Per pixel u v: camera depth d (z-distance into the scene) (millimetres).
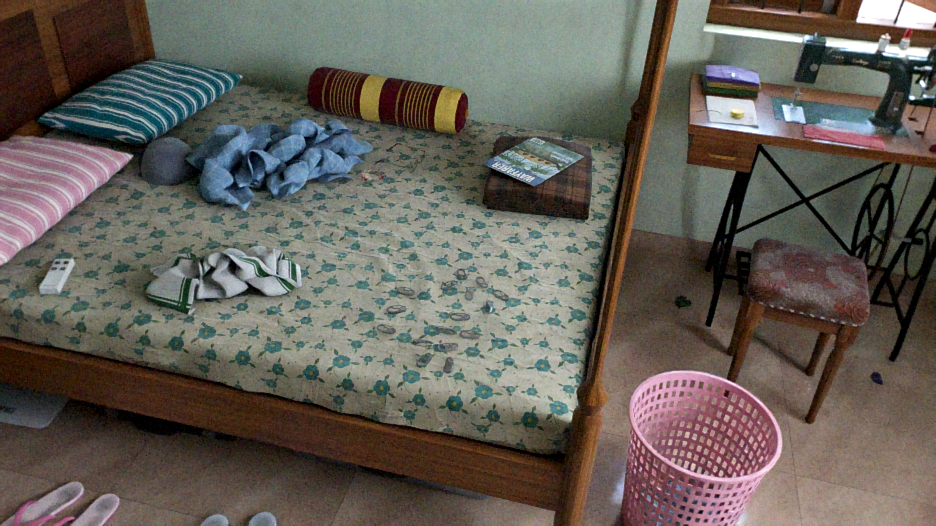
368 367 1808
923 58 2321
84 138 2662
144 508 2059
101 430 2269
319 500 2103
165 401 1937
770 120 2413
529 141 2581
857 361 2677
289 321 1921
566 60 2836
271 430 1898
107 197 2363
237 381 1854
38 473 2136
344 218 2330
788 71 2669
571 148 2569
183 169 2438
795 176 2864
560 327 1958
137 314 1921
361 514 2073
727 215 2825
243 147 2468
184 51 3209
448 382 1780
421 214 2369
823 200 2888
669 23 1154
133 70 2847
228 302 1971
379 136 2789
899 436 2401
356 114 2837
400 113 2772
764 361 2653
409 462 1837
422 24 2896
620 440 2329
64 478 2126
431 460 1814
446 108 2726
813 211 2819
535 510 2110
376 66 3034
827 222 2930
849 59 2343
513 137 2641
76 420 2296
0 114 2482
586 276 2141
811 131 2355
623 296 2914
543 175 2393
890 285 2823
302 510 2075
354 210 2370
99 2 2830
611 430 2360
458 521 2069
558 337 1928
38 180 2214
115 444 2229
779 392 2532
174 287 1928
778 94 2587
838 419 2447
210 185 2329
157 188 2416
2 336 2004
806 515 2142
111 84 2721
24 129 2599
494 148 2612
